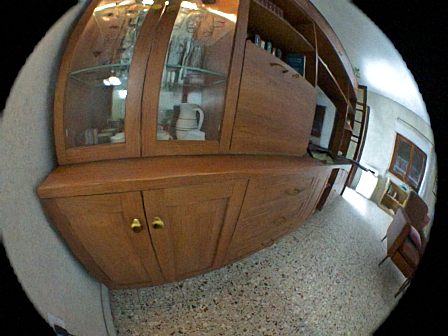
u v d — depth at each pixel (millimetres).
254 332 361
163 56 277
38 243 106
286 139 656
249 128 524
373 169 1828
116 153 347
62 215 202
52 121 210
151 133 375
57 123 196
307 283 613
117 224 303
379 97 1260
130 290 489
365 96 1116
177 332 342
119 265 358
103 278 346
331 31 409
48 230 176
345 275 570
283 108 556
